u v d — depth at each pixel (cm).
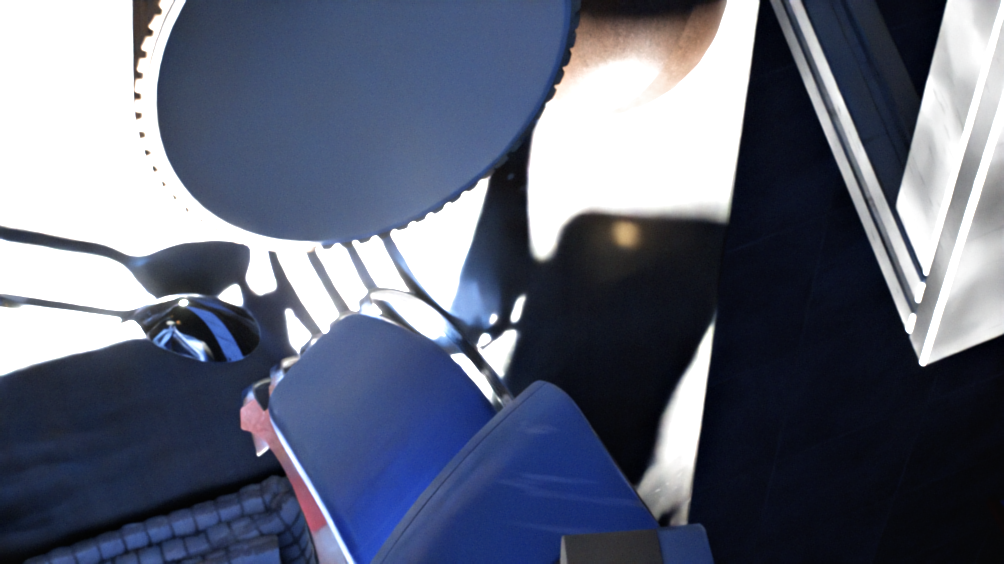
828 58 78.9
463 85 36.5
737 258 232.3
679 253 63.8
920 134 69.5
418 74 37.2
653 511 81.3
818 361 266.3
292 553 66.2
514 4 35.2
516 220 58.2
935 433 306.8
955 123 65.5
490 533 34.6
